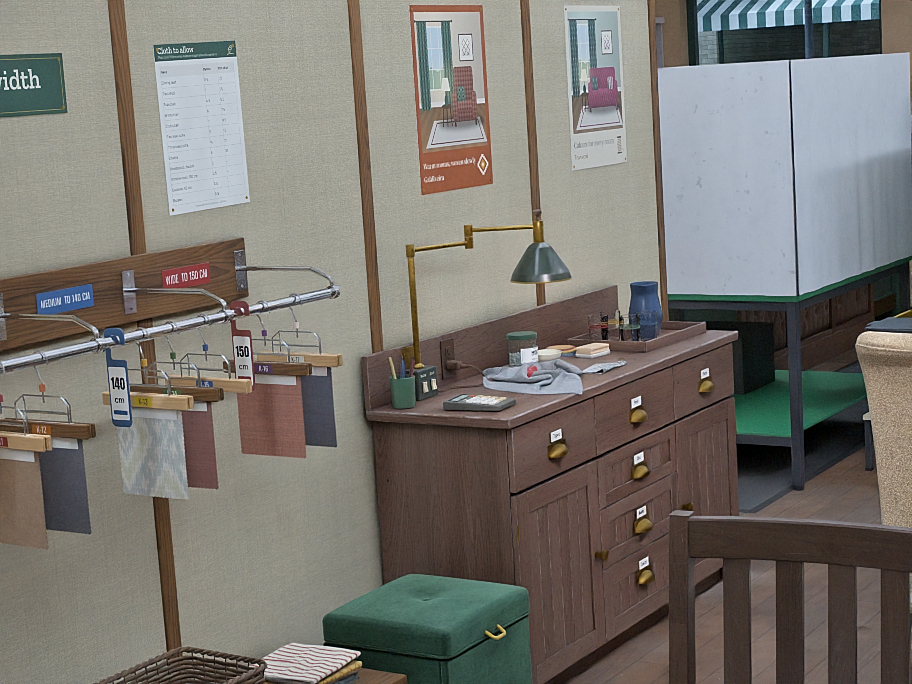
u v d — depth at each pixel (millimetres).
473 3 5251
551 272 4943
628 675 5055
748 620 2711
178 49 4149
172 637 4183
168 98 4125
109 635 4010
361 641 4386
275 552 4518
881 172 7688
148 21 4061
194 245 4188
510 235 5473
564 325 5713
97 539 3968
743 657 2718
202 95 4226
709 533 2717
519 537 4644
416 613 4368
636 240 6210
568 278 4974
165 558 4154
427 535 4803
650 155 6285
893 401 4255
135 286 4015
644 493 5272
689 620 2735
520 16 5486
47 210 3809
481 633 4377
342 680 4208
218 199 4287
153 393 3647
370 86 4815
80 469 3376
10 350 3730
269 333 4472
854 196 7416
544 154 5639
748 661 2715
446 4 5126
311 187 4603
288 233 4526
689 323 5838
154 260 4066
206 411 3688
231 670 3997
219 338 4307
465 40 5217
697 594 5785
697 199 7102
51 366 3833
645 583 5250
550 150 5671
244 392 3738
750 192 6972
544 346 5606
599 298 5914
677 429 5455
